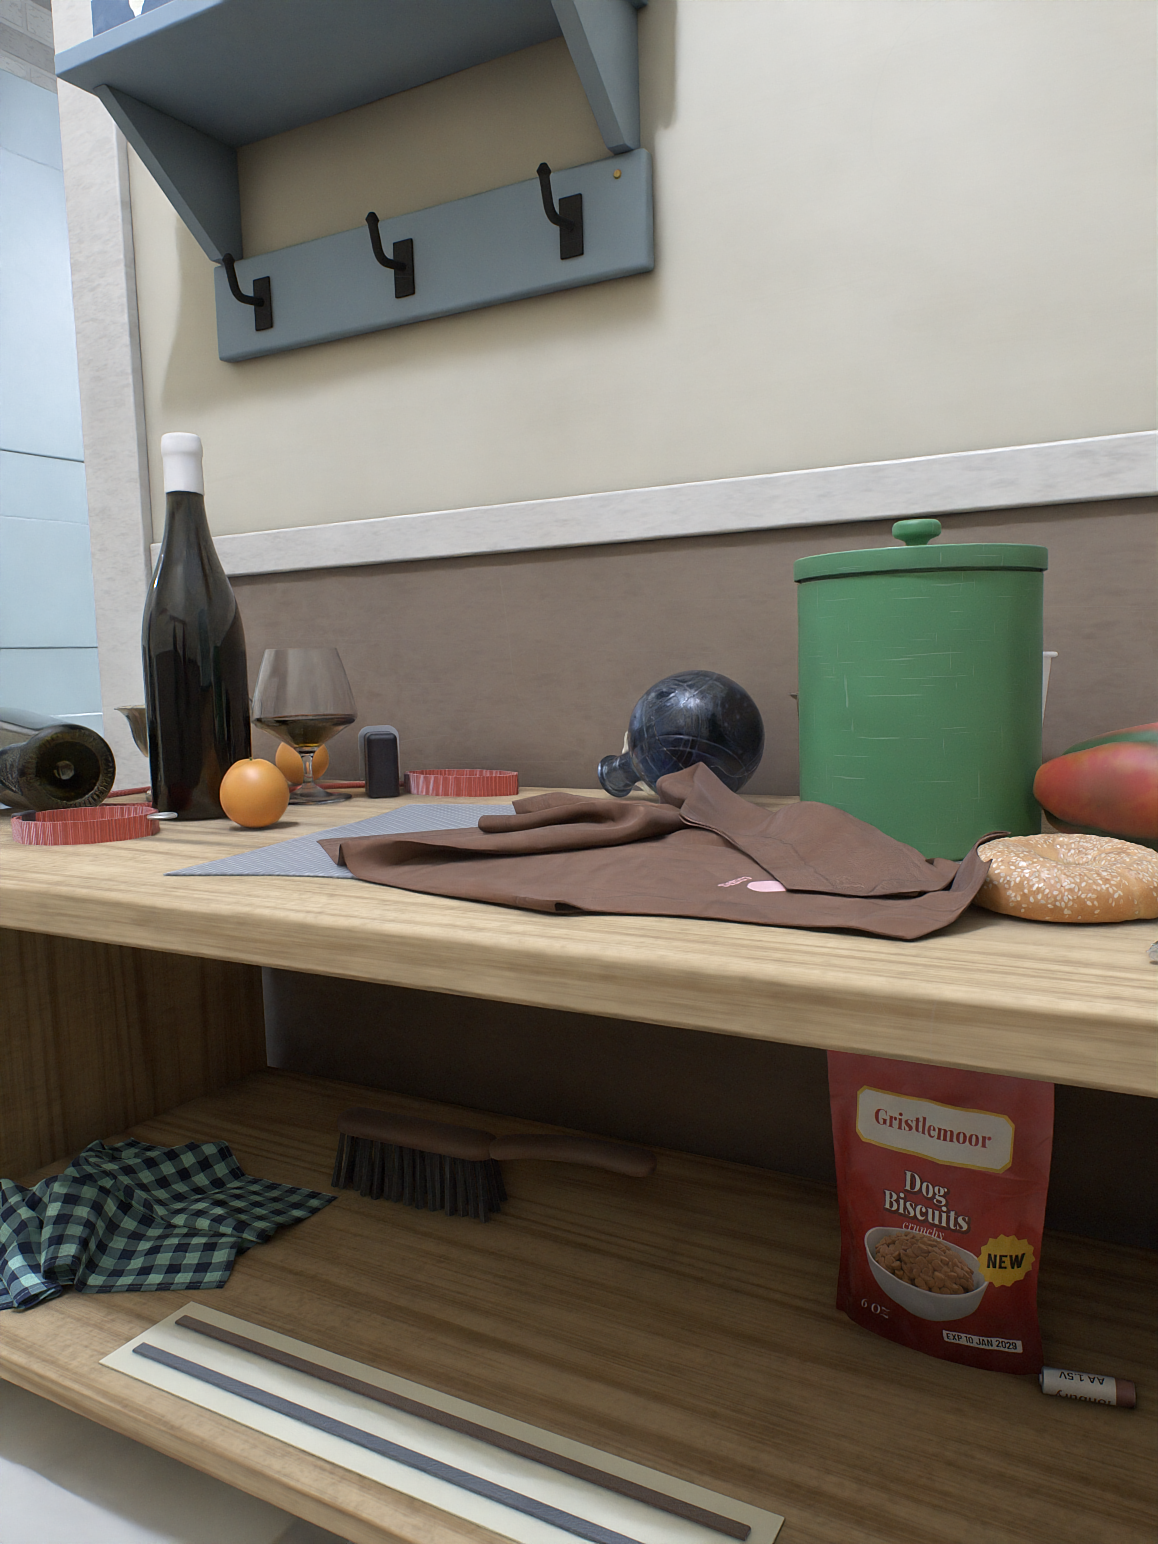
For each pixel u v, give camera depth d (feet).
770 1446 2.030
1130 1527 1.819
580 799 2.591
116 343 4.072
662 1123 3.340
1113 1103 2.717
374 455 3.618
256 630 3.949
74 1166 3.062
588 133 3.140
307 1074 3.958
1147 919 1.556
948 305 2.721
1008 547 1.966
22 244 6.942
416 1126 2.985
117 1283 2.631
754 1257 2.668
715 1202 2.942
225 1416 2.153
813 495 2.900
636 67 3.031
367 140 3.510
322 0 2.940
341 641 3.764
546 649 3.374
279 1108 3.660
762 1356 2.291
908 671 1.987
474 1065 3.665
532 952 1.528
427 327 3.469
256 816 2.644
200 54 3.180
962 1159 2.209
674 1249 2.715
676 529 3.096
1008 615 1.988
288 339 3.670
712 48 2.943
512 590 3.412
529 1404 2.165
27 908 2.071
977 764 1.993
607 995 1.476
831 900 1.687
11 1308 2.548
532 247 3.196
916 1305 2.262
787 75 2.855
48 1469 2.491
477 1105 3.676
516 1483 1.951
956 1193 2.201
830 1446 2.025
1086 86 2.531
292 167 3.666
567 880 1.892
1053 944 1.441
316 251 3.578
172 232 3.957
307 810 3.025
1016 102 2.604
